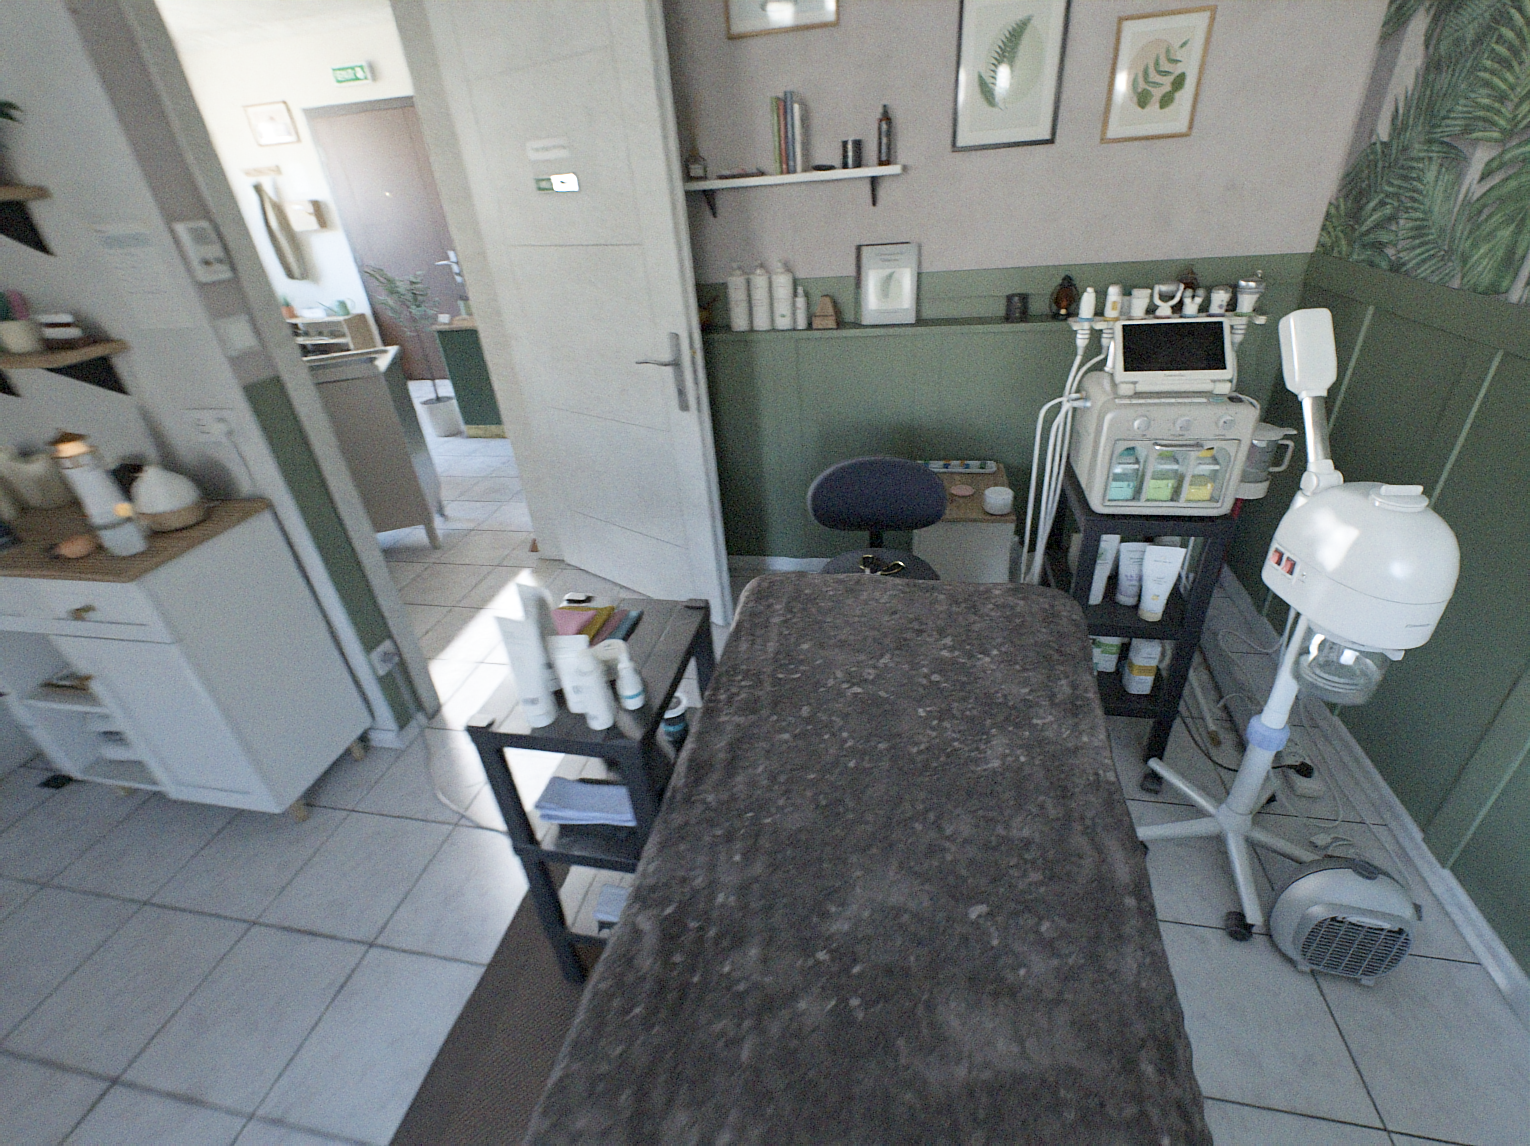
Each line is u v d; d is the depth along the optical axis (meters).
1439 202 1.563
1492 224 1.415
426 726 2.184
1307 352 1.160
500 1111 1.250
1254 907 1.389
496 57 1.982
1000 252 2.228
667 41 2.122
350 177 5.514
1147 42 1.889
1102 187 2.085
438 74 2.189
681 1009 0.800
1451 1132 1.128
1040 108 2.010
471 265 2.484
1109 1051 0.726
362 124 5.289
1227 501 1.448
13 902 1.727
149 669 1.573
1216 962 1.385
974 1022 0.763
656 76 1.696
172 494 1.522
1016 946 0.826
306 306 6.200
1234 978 1.357
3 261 1.526
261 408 1.611
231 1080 1.335
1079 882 0.877
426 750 2.076
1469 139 1.483
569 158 1.980
